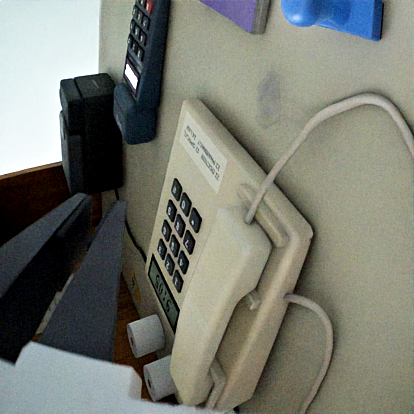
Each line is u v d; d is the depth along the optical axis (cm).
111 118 64.6
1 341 5.7
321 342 28.2
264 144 31.1
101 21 73.4
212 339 29.1
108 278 7.3
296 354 31.4
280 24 26.6
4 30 142.9
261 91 30.3
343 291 25.3
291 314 31.3
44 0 147.9
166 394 58.4
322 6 17.4
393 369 21.6
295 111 27.0
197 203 36.6
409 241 19.7
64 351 5.0
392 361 21.6
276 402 35.4
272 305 28.9
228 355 33.1
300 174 27.7
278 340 33.6
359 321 24.2
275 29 27.2
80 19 163.1
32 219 87.3
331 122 24.0
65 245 9.2
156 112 50.8
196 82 40.0
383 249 21.6
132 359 71.4
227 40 33.3
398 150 19.5
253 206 27.1
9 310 6.1
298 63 25.8
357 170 22.7
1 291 5.8
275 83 28.5
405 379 20.6
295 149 25.3
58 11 154.8
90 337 5.5
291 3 17.7
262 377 37.1
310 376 29.9
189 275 38.5
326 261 26.5
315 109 25.1
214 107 37.5
